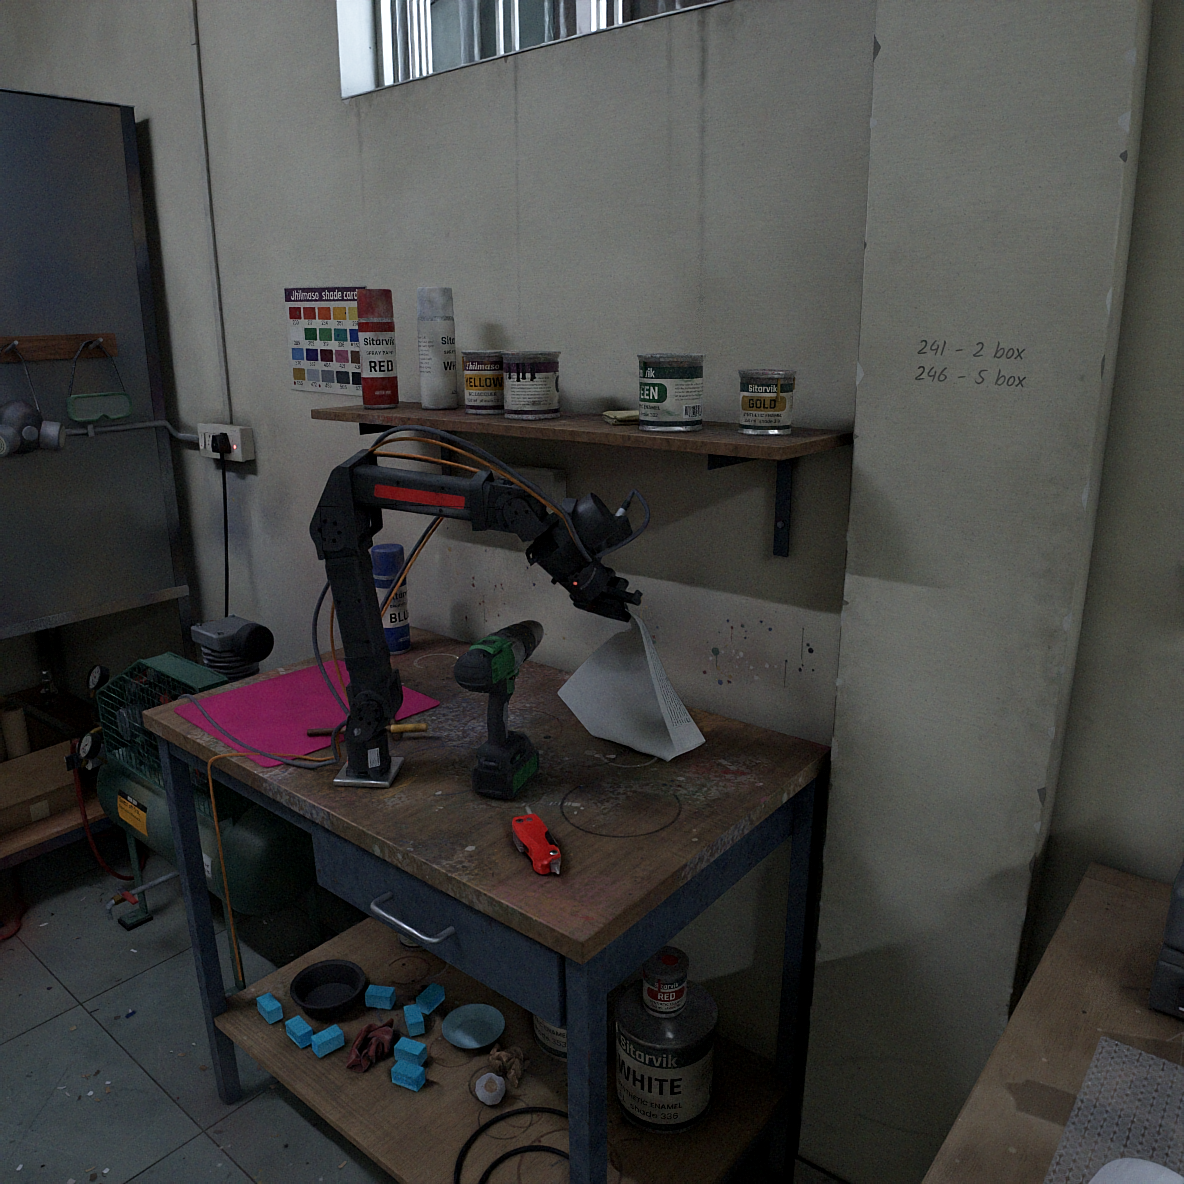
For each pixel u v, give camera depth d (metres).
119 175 2.291
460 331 1.783
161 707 1.615
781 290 1.352
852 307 1.290
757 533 1.468
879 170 1.147
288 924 2.407
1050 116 1.013
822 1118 1.541
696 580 1.563
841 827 1.395
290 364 2.153
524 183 1.606
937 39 1.068
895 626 1.270
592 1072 1.065
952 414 1.159
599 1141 1.106
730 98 1.333
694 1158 1.456
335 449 2.117
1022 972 1.311
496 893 1.079
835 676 1.436
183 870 1.678
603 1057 1.078
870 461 1.241
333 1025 1.703
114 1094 1.843
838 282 1.295
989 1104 0.839
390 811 1.265
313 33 1.864
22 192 2.126
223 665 1.966
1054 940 1.069
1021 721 1.188
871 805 1.354
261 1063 1.668
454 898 1.139
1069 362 1.060
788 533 1.414
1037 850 1.221
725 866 1.317
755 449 1.174
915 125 1.107
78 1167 1.668
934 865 1.310
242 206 2.146
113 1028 2.027
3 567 2.242
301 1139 1.746
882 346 1.196
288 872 2.033
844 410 1.332
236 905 2.009
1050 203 1.034
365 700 1.309
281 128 1.994
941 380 1.157
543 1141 1.491
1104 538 1.149
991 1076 0.872
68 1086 1.859
